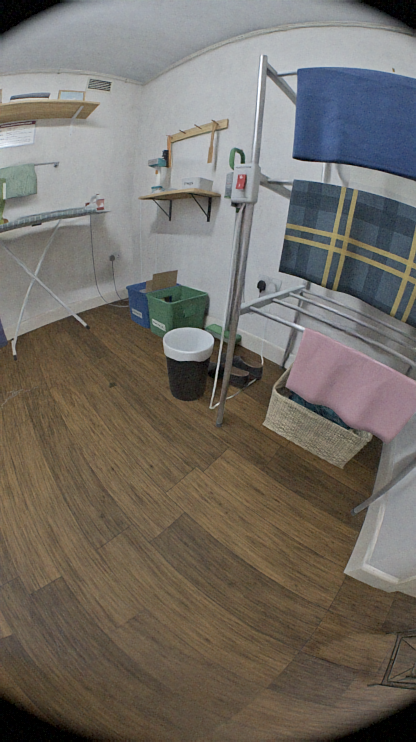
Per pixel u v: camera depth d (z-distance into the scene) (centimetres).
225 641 26.9
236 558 48.7
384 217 30.7
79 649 16.6
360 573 36.2
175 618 32.2
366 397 48.6
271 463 77.4
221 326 153.0
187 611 34.4
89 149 104.2
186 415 94.4
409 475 46.9
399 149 18.8
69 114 67.5
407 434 64.4
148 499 62.2
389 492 53.4
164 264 168.7
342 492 65.9
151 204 149.3
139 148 127.9
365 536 46.6
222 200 111.1
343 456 71.7
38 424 77.8
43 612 22.3
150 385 108.0
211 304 153.0
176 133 100.5
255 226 106.7
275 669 17.5
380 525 44.6
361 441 63.6
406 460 54.5
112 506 57.9
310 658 18.6
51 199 109.1
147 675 15.0
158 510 59.6
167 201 137.7
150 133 113.5
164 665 18.9
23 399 87.4
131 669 15.8
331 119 23.9
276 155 77.8
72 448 72.6
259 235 107.8
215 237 126.8
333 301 87.9
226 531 55.8
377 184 50.3
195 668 19.0
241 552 50.3
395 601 26.0
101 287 185.5
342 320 97.4
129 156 132.1
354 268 41.5
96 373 111.2
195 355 84.9
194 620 32.2
